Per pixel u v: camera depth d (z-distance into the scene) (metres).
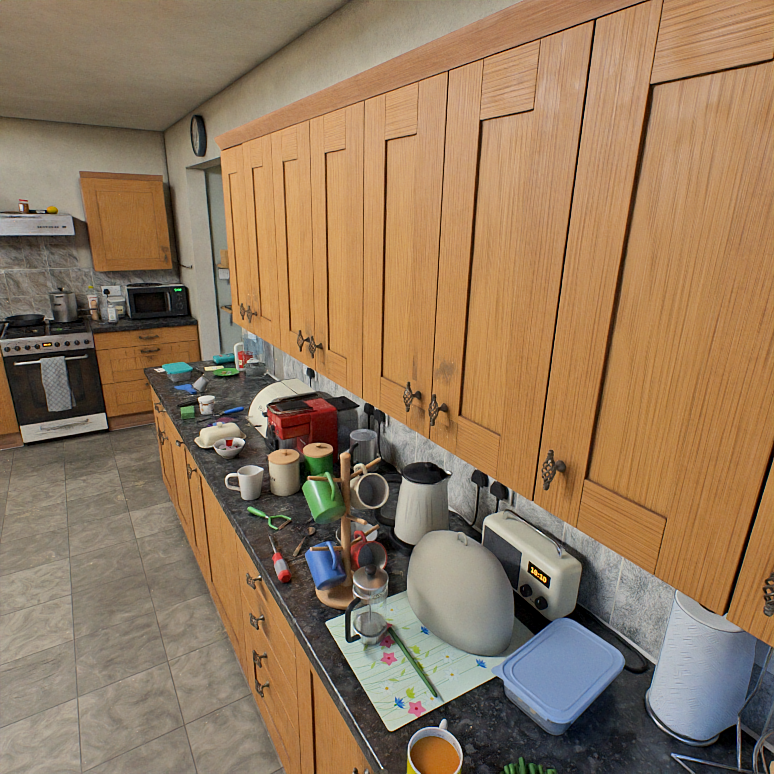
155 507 3.243
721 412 0.597
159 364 4.360
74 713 1.903
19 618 2.341
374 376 1.289
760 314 0.548
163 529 3.019
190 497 2.397
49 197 4.106
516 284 0.837
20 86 2.877
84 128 4.099
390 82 1.039
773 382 0.547
